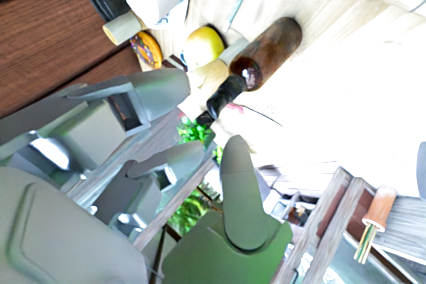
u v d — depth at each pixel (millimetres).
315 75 226
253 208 58
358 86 203
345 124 249
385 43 164
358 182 1415
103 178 1352
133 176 110
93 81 577
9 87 411
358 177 1451
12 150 53
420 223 1142
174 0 189
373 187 1435
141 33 423
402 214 1244
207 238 53
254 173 69
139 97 83
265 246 52
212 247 51
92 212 1829
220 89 168
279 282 1172
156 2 172
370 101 206
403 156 1088
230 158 78
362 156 1282
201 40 262
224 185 66
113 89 77
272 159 483
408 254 1080
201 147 135
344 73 202
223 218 60
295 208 2570
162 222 1023
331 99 236
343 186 1474
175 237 5524
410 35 151
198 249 51
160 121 1448
